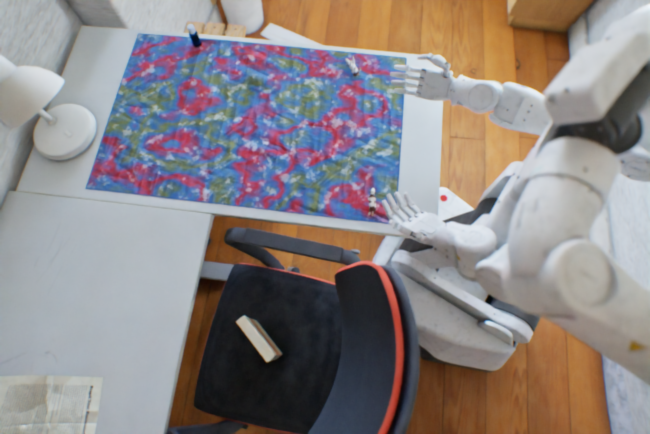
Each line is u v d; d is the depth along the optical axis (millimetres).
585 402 1594
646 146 750
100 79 1204
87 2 1226
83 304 993
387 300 733
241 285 1229
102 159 1118
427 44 2147
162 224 1059
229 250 1790
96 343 964
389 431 673
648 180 806
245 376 1149
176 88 1191
